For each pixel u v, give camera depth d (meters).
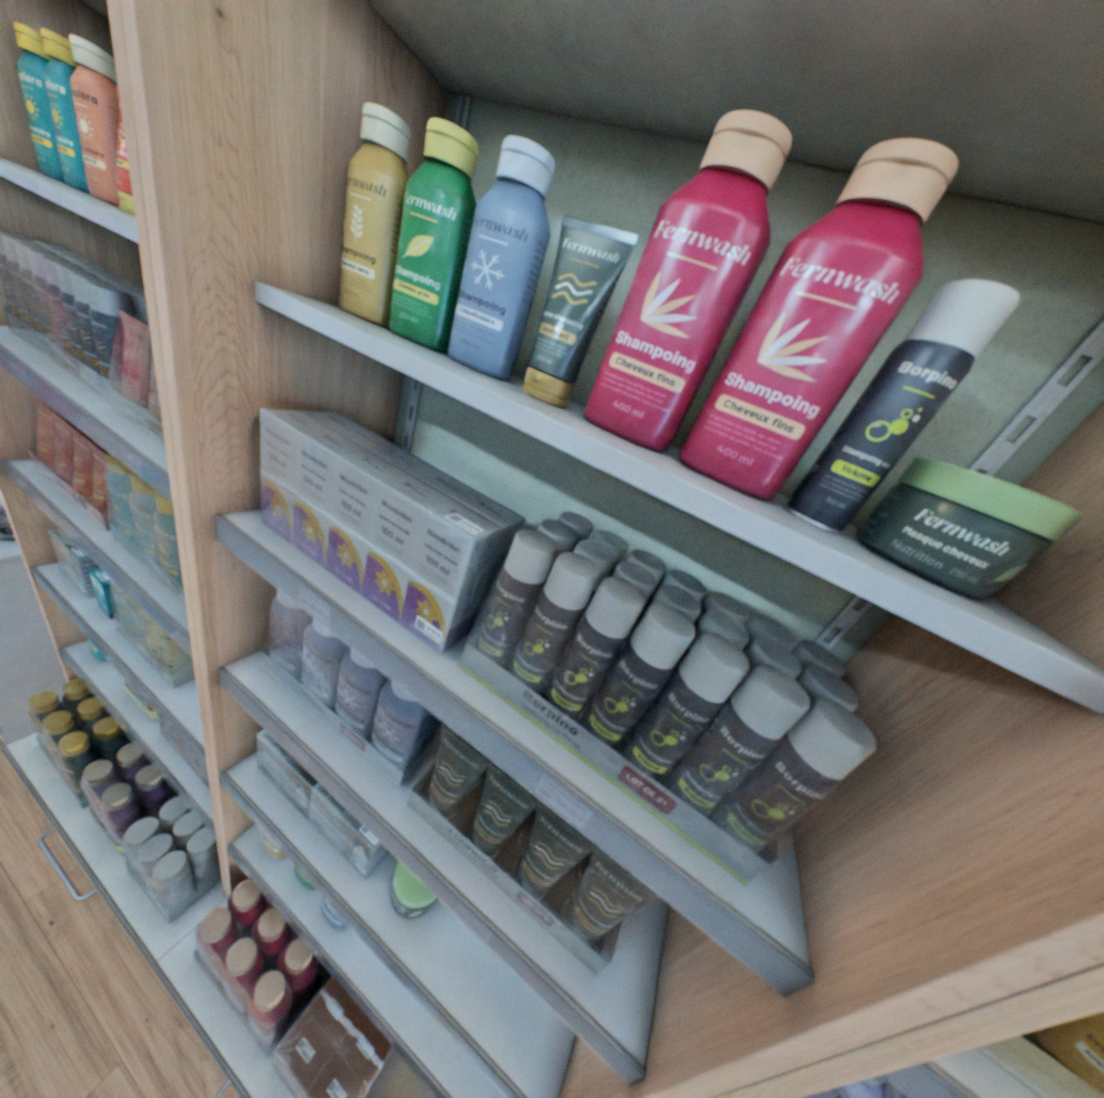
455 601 0.361
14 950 1.003
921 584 0.231
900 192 0.219
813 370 0.254
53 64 0.540
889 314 0.237
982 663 0.272
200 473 0.421
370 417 0.575
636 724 0.327
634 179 0.390
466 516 0.361
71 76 0.543
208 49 0.289
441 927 0.605
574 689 0.328
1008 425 0.320
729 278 0.266
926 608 0.213
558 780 0.320
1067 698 0.212
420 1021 0.685
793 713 0.253
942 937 0.207
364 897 0.603
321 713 0.547
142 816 0.899
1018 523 0.220
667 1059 0.354
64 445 0.719
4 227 0.648
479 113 0.437
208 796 0.847
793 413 0.266
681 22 0.253
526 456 0.535
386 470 0.387
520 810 0.430
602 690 0.326
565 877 0.490
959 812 0.233
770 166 0.247
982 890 0.202
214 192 0.327
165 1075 0.931
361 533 0.394
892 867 0.253
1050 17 0.180
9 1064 0.878
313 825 0.657
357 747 0.529
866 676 0.382
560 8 0.279
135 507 0.613
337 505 0.398
